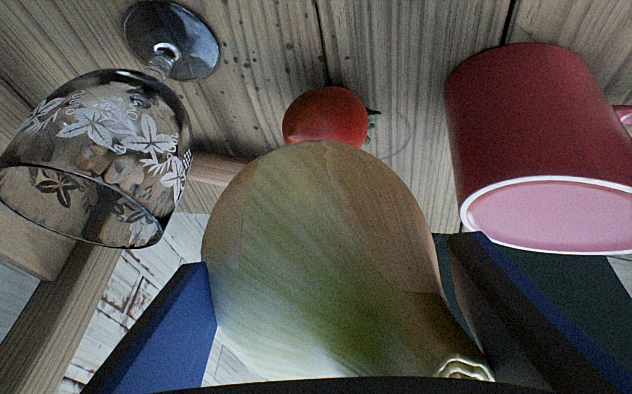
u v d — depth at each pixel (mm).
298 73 316
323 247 106
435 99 307
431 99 308
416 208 127
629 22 240
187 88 356
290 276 106
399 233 112
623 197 201
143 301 709
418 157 362
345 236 107
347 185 117
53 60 362
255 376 1264
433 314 97
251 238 113
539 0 236
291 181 119
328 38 282
